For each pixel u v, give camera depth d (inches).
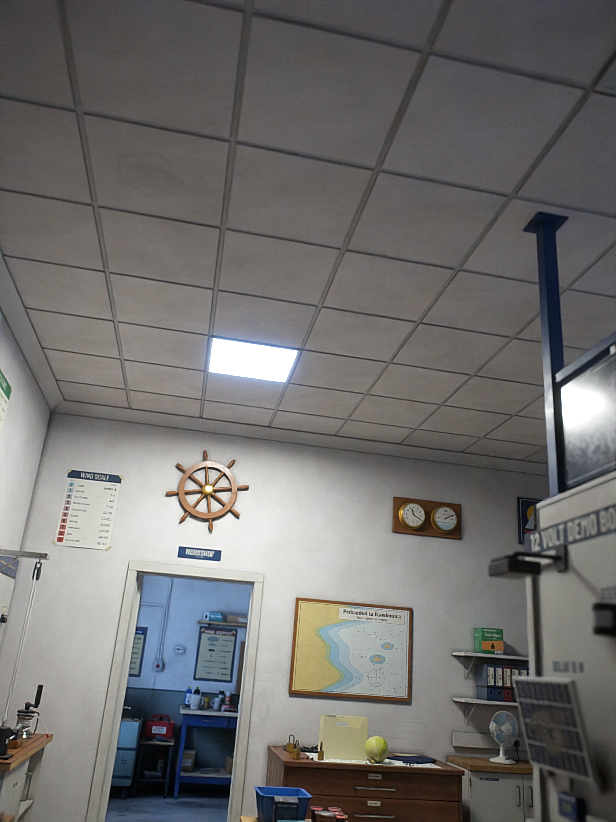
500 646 212.55
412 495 233.54
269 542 218.59
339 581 218.68
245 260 134.14
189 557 211.99
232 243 128.97
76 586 203.00
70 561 205.05
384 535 226.79
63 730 189.71
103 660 197.64
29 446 197.72
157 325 163.53
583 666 79.20
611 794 71.29
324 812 137.25
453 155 102.93
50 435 216.66
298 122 98.97
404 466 236.62
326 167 107.44
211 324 161.69
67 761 187.38
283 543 219.35
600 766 73.69
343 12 81.80
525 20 81.05
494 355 166.21
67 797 184.54
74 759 187.86
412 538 228.32
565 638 83.65
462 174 106.68
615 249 122.03
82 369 192.86
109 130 103.28
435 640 218.22
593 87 89.40
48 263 140.70
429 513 231.76
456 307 145.29
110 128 102.87
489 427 213.12
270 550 217.78
